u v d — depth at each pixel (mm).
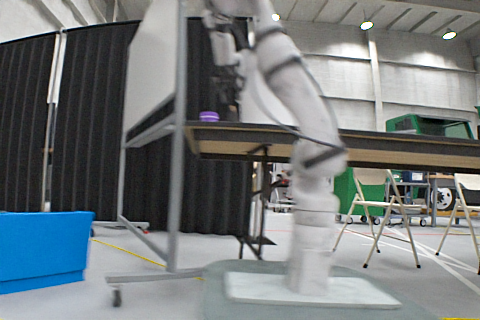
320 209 418
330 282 469
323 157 405
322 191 451
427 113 9704
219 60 831
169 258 1022
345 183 3316
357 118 10643
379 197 3106
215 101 2436
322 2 9633
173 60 1130
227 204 2368
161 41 1325
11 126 2898
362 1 8054
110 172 2637
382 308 347
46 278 1057
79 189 2682
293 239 462
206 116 1386
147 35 1646
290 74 425
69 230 1080
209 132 853
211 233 2414
